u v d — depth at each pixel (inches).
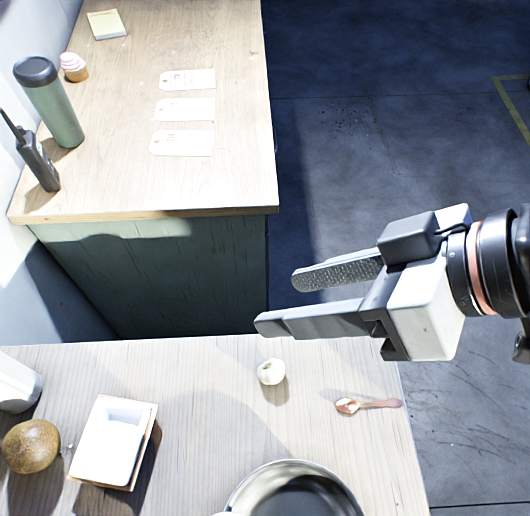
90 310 45.99
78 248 36.12
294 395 24.54
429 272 9.25
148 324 51.09
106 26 44.11
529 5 118.50
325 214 76.73
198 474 22.21
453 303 9.41
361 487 21.92
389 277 10.15
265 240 38.19
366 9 117.85
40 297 35.42
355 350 26.08
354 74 100.92
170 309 47.77
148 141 35.24
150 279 41.55
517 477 53.25
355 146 86.87
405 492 21.80
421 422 56.87
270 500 21.47
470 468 53.77
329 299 67.13
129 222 33.39
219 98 38.51
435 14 116.40
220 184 32.57
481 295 9.00
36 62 30.02
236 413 23.95
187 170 33.38
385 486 21.95
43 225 33.06
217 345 26.19
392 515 21.23
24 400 23.01
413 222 10.11
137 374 25.14
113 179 32.81
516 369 61.01
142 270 39.96
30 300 33.83
